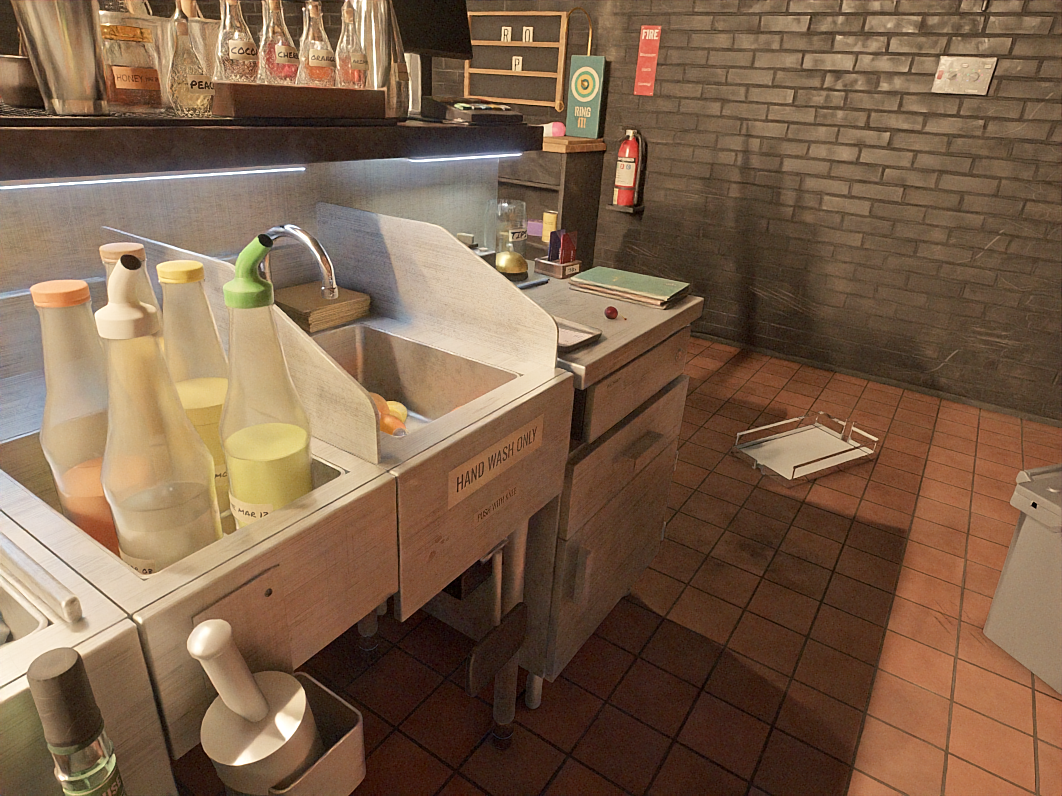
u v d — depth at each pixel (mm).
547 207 3767
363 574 673
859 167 2869
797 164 3001
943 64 2580
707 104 3132
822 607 1680
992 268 2724
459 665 1440
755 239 3209
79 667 381
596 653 1495
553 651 1217
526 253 3947
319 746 562
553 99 3532
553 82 3501
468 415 804
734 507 2073
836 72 2806
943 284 2836
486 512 847
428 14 1343
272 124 931
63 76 729
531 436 892
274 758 505
